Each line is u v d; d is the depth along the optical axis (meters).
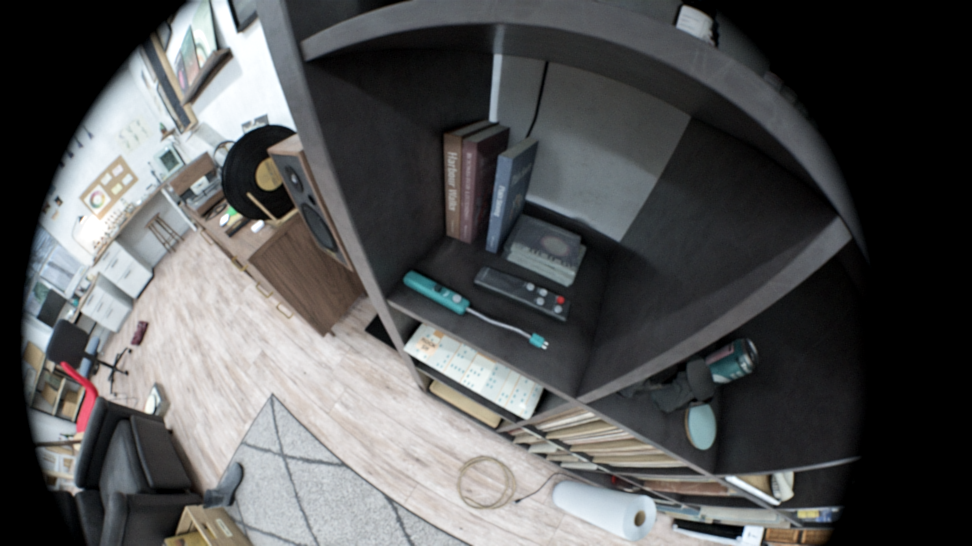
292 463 0.897
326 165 0.171
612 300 0.333
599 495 0.567
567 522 0.789
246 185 0.413
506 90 0.289
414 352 0.517
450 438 0.981
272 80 0.375
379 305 0.415
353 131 0.164
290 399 1.045
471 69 0.214
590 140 0.296
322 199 0.406
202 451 0.866
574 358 0.335
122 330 1.294
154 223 1.542
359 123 0.162
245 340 1.201
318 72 0.095
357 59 0.108
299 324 1.245
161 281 1.601
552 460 0.882
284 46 0.064
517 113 0.322
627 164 0.290
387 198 0.263
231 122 0.607
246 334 1.221
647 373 0.179
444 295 0.361
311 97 0.108
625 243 0.362
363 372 1.116
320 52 0.073
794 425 0.102
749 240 0.070
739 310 0.079
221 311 1.317
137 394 0.965
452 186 0.346
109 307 1.059
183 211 1.909
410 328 0.538
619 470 0.519
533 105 0.293
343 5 0.057
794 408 0.111
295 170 0.360
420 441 0.975
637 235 0.307
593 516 0.533
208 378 1.077
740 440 0.200
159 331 1.258
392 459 0.938
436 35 0.075
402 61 0.140
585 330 0.356
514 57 0.223
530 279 0.403
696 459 0.244
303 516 0.787
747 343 0.212
